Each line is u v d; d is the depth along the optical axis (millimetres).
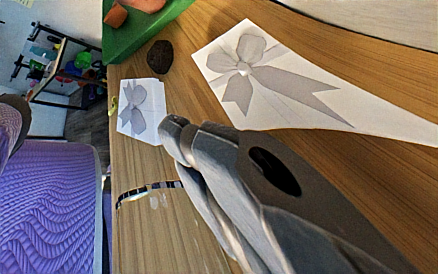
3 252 175
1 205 178
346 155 75
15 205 186
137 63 282
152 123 151
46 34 1250
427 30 69
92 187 256
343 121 65
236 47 123
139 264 118
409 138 59
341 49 87
